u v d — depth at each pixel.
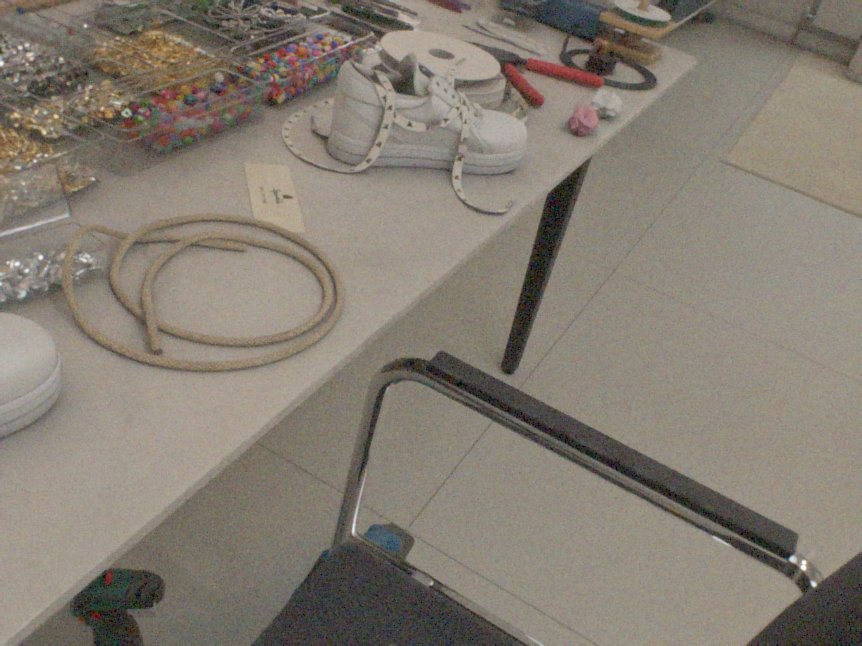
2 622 0.434
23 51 0.943
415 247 0.820
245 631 1.298
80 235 0.654
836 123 4.028
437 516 1.560
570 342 2.106
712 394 2.057
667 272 2.505
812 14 5.059
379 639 0.808
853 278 2.739
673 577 1.567
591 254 2.496
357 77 0.877
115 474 0.526
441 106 0.910
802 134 3.781
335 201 0.859
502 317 2.130
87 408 0.564
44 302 0.640
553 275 2.351
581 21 1.499
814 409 2.099
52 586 0.457
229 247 0.745
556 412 0.776
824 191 3.280
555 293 2.277
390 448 1.674
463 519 1.568
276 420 0.601
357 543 0.975
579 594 1.489
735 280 2.555
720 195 3.051
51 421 0.549
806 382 2.189
